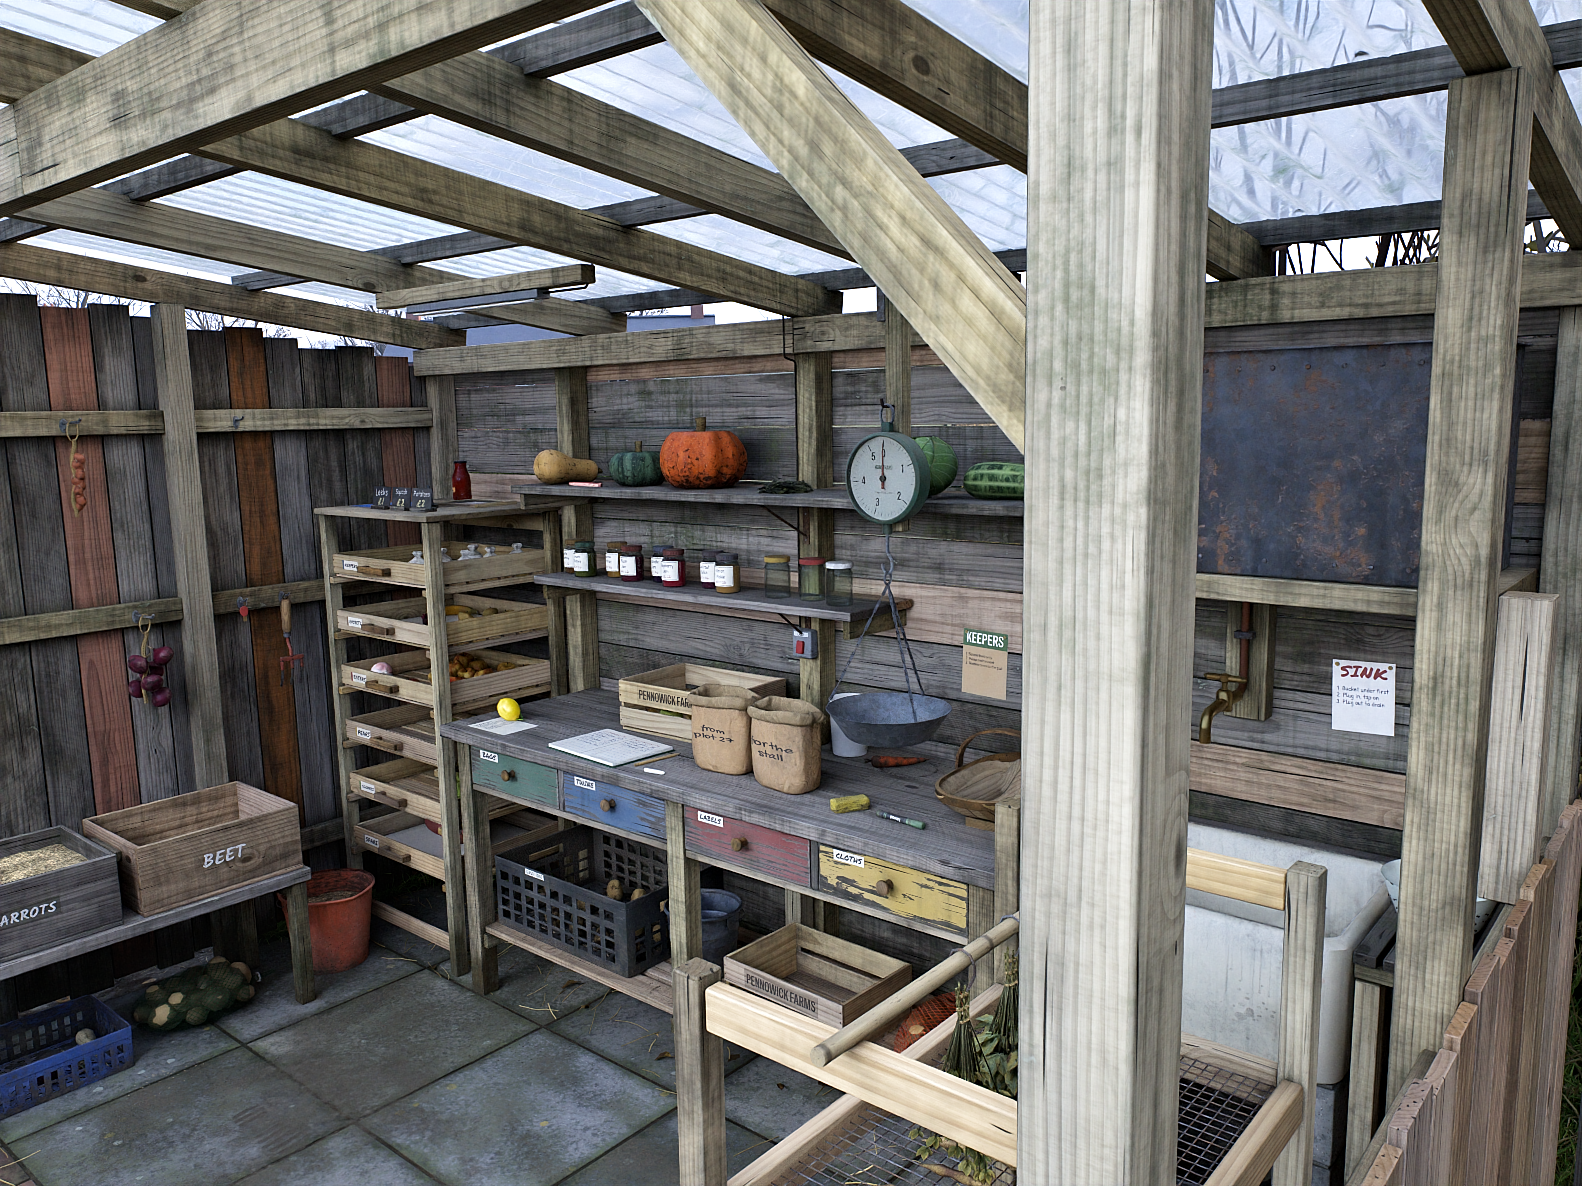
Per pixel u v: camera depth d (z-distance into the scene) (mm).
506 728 3483
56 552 3451
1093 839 666
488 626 3795
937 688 3131
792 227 2237
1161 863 677
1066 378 641
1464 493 1380
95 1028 3464
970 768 2694
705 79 880
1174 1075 721
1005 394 752
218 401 3770
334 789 4196
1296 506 2039
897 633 2581
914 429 3073
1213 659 2639
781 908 3607
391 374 4226
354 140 2134
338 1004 3613
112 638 3587
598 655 4013
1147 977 675
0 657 3364
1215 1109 2563
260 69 1283
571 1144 2893
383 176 2182
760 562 3481
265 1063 3286
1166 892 686
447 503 3904
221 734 3789
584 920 3636
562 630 3977
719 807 2804
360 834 4081
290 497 3978
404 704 4378
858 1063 888
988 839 2510
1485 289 1341
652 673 3523
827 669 3314
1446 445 1386
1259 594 2090
